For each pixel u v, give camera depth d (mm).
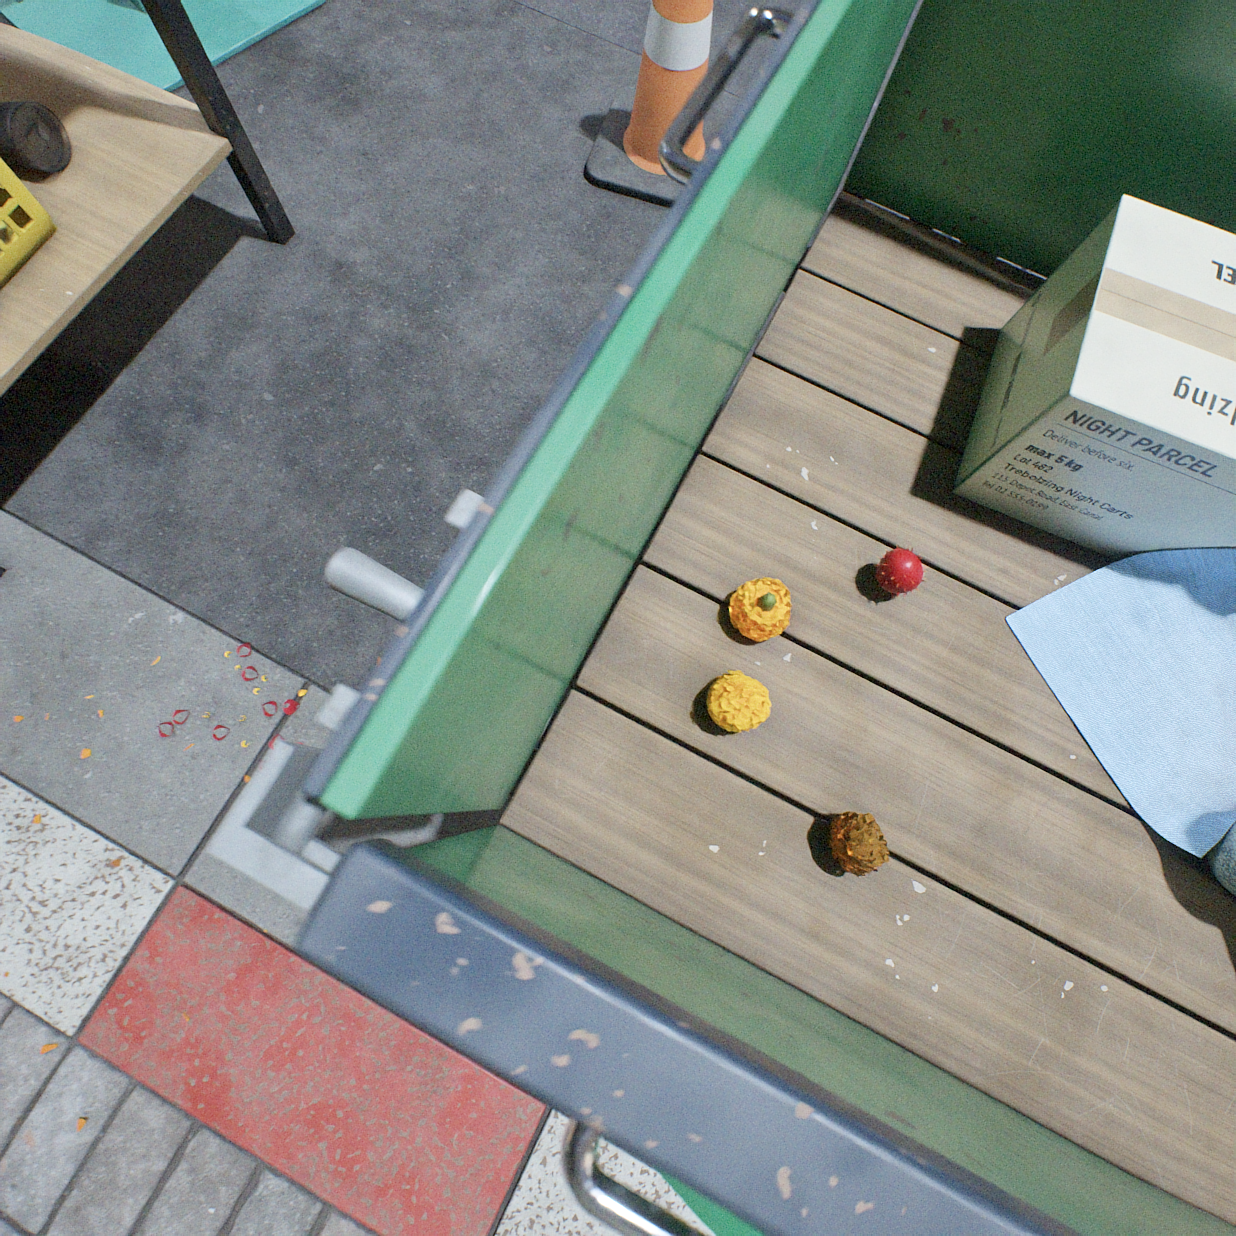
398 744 182
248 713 945
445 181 1239
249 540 1019
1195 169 556
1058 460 525
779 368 652
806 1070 228
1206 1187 467
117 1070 823
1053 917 515
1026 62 549
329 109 1276
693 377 373
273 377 1102
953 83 586
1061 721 559
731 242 285
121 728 930
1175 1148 474
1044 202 634
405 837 909
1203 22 473
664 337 251
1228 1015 501
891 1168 155
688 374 351
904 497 612
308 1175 795
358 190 1223
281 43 1320
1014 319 645
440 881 174
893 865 520
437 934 165
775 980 468
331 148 1248
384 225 1203
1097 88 541
